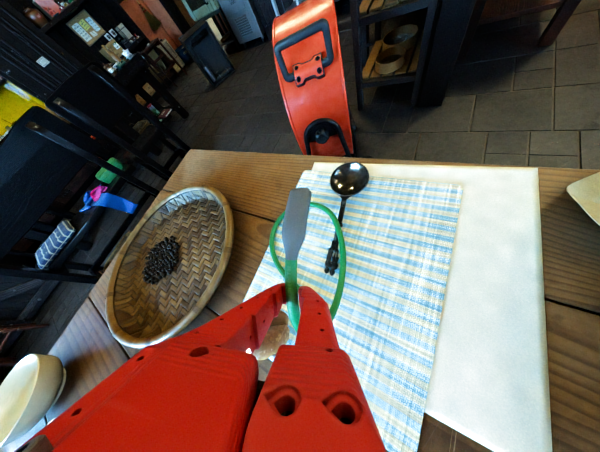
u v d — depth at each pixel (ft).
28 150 3.473
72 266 4.815
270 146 5.266
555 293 0.478
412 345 0.534
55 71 8.374
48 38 8.037
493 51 3.753
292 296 0.331
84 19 9.343
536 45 3.450
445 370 0.494
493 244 0.565
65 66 8.547
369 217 0.741
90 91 3.929
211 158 1.422
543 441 0.396
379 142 3.886
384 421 0.492
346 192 0.813
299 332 0.212
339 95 2.152
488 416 0.437
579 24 3.304
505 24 3.921
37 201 3.691
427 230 0.643
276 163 1.109
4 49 7.262
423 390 0.489
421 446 0.457
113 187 4.663
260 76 7.464
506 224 0.573
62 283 6.546
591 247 0.488
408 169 0.772
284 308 0.719
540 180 0.588
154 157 8.134
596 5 3.330
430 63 3.169
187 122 8.369
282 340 0.563
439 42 2.902
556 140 2.704
